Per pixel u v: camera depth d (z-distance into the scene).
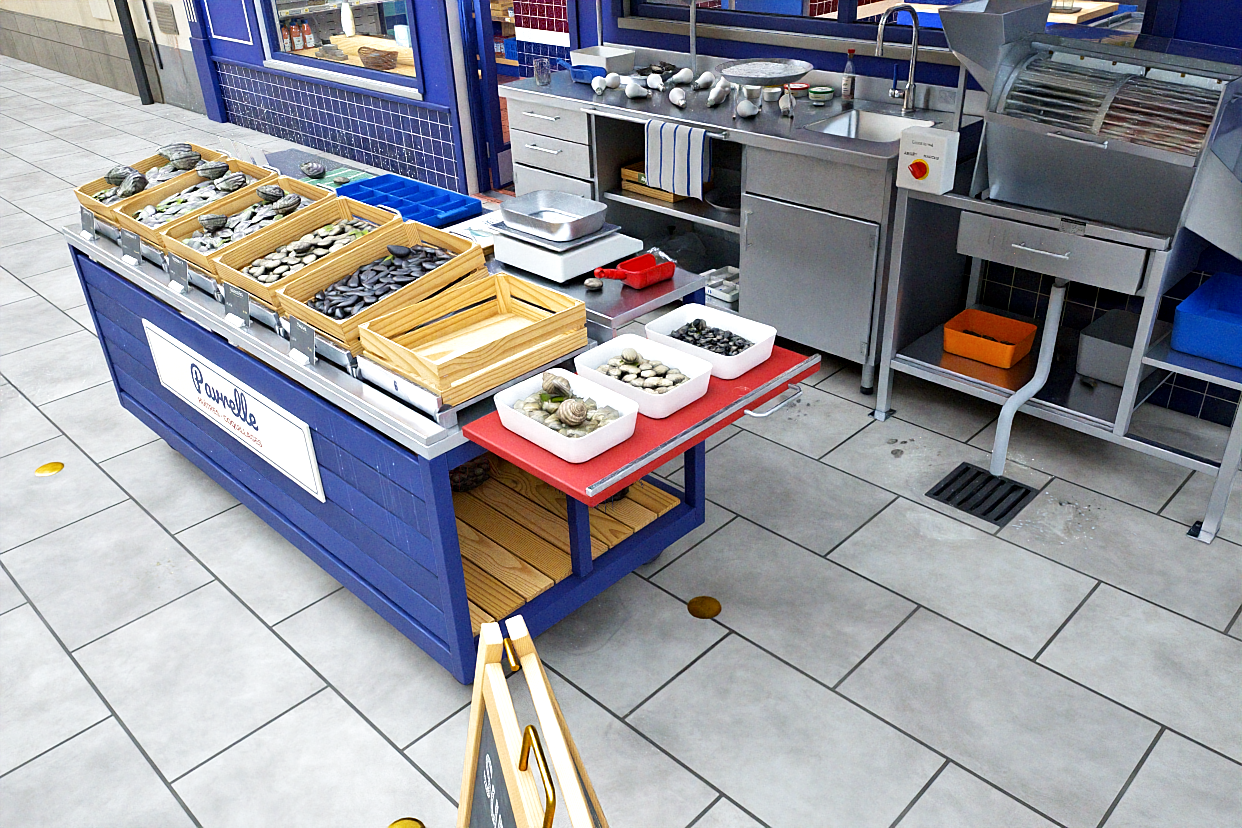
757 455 3.218
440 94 5.634
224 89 7.562
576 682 2.370
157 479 3.234
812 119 3.489
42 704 2.376
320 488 2.305
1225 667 2.330
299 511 2.486
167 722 2.310
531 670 1.198
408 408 1.933
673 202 3.939
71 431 3.536
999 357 3.189
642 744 2.198
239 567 2.811
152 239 2.662
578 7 4.617
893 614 2.534
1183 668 2.332
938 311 3.655
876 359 3.423
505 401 1.863
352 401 1.998
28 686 2.430
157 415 3.076
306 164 3.109
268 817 2.068
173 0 7.606
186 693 2.389
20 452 3.421
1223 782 2.051
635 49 4.432
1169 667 2.337
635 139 4.148
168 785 2.151
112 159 6.873
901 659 2.394
